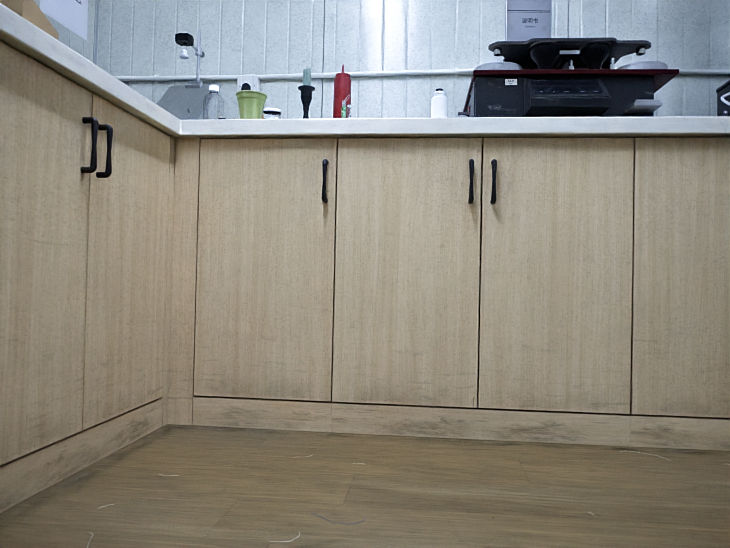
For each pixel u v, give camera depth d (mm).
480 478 1346
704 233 1628
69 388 1288
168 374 1780
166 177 1741
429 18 2379
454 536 1034
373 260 1724
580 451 1581
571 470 1417
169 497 1186
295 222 1751
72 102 1278
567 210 1668
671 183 1640
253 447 1555
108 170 1372
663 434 1630
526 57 1954
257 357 1754
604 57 1824
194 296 1779
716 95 2256
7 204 1087
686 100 2267
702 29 2266
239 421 1758
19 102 1112
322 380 1732
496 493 1251
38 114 1167
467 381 1688
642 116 1783
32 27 1104
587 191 1664
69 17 2342
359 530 1051
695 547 1005
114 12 2523
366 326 1722
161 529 1034
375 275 1722
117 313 1482
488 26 2353
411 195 1716
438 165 1710
